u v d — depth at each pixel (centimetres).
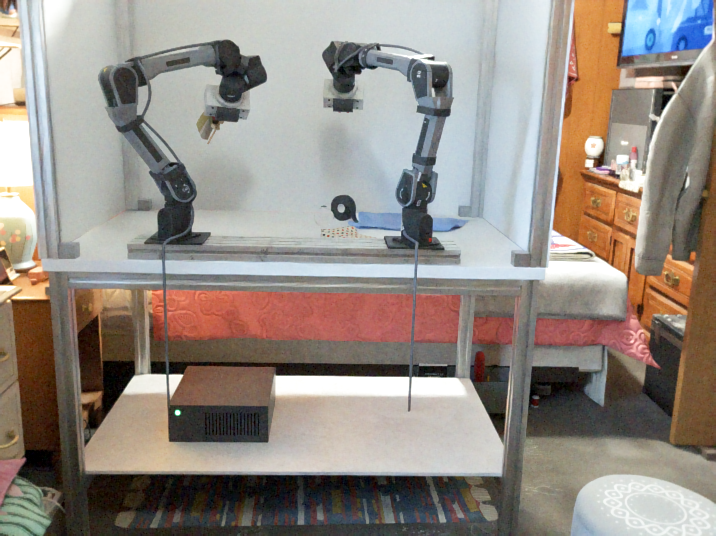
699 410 257.0
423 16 233.6
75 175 192.6
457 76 238.4
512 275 175.0
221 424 204.7
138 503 215.5
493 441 211.1
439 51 236.3
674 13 360.4
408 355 275.7
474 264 176.7
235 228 214.6
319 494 222.7
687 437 259.4
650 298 353.4
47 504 207.1
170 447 202.5
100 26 211.9
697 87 238.8
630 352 266.0
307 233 210.0
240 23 232.2
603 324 274.2
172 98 237.0
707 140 236.5
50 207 167.4
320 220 232.1
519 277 175.2
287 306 265.7
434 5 232.9
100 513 210.8
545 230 172.6
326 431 214.4
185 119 238.8
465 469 194.8
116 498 218.6
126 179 238.8
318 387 246.2
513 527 192.7
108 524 205.6
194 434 205.1
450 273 174.4
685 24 351.6
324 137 241.6
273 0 230.9
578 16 432.0
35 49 159.9
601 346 277.8
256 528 205.3
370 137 242.2
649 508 186.7
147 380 248.4
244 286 174.5
